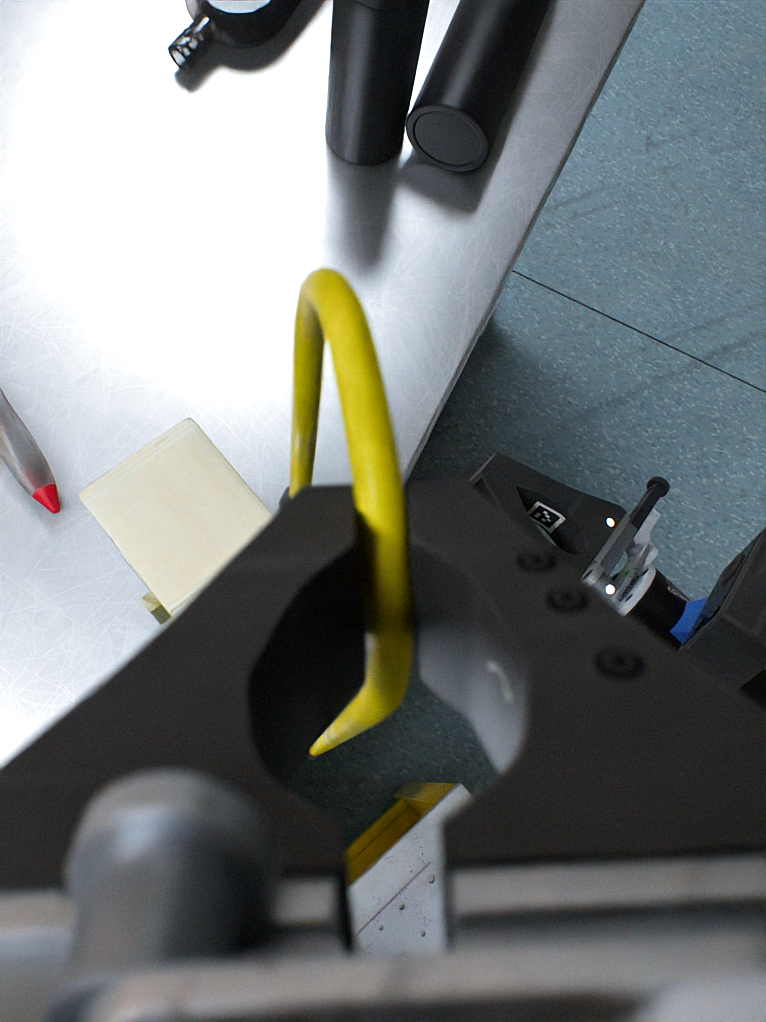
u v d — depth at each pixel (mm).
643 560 478
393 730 1481
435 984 55
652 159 1881
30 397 639
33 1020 69
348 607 131
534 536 470
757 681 474
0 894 77
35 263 670
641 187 1857
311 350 207
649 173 1870
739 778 83
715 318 1785
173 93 727
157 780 71
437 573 125
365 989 55
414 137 712
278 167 718
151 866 66
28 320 656
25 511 615
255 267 690
